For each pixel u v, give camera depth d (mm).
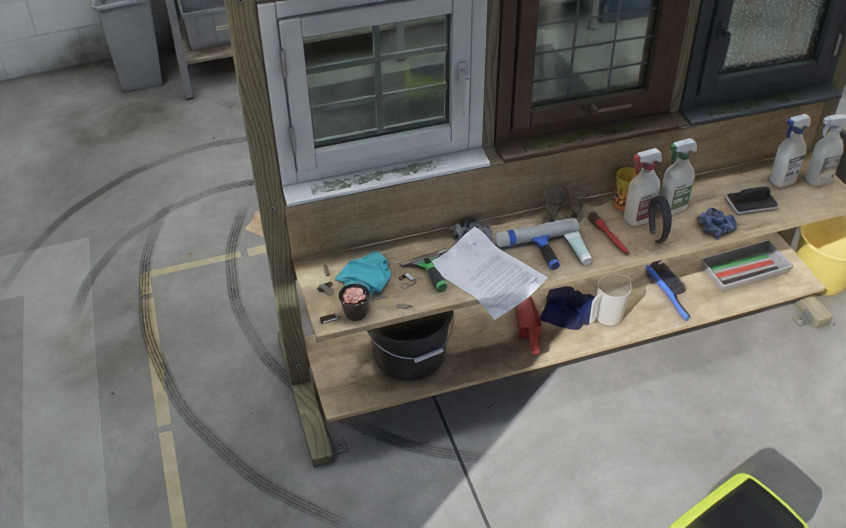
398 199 2690
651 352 3255
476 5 2322
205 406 3089
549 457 2924
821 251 3601
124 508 2784
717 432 2984
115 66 4480
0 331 3353
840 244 3537
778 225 2828
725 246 3380
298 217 2616
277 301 2814
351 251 2752
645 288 3217
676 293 3179
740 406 3064
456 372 2938
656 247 2754
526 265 2695
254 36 2188
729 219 2816
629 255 2728
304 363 3046
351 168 2553
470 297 2601
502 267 2692
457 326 3089
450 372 2938
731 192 2953
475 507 2788
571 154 2787
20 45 4645
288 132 2404
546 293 3203
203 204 3909
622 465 2895
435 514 2771
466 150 2639
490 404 3089
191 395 3125
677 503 2784
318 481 2863
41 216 3864
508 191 2809
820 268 3369
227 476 2877
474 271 2680
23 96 4609
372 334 2829
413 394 2872
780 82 2855
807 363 3203
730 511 2249
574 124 2703
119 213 3871
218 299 3475
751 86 2827
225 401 3105
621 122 2746
